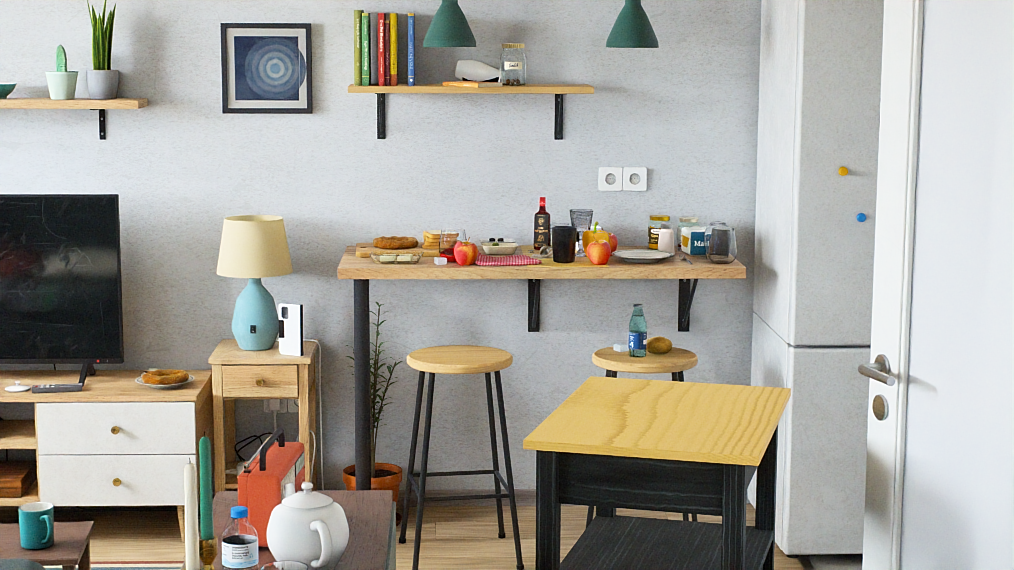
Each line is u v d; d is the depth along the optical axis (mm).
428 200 5780
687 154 5791
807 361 5194
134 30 5652
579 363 5891
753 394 3610
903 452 3251
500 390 5220
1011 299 2883
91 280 5547
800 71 5057
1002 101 2886
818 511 5271
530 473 5946
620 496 3204
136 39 5656
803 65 5051
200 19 5654
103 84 5537
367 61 5503
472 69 5631
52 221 5512
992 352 2946
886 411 3274
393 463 5920
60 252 5529
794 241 5140
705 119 5774
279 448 3182
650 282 5856
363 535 3098
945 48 3055
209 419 5722
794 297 5163
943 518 3126
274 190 5754
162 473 5419
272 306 5612
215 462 5542
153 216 5751
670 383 3714
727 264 5395
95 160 5714
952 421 3082
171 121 5704
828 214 5125
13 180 5714
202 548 2708
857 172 5108
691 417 3400
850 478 5258
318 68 5695
